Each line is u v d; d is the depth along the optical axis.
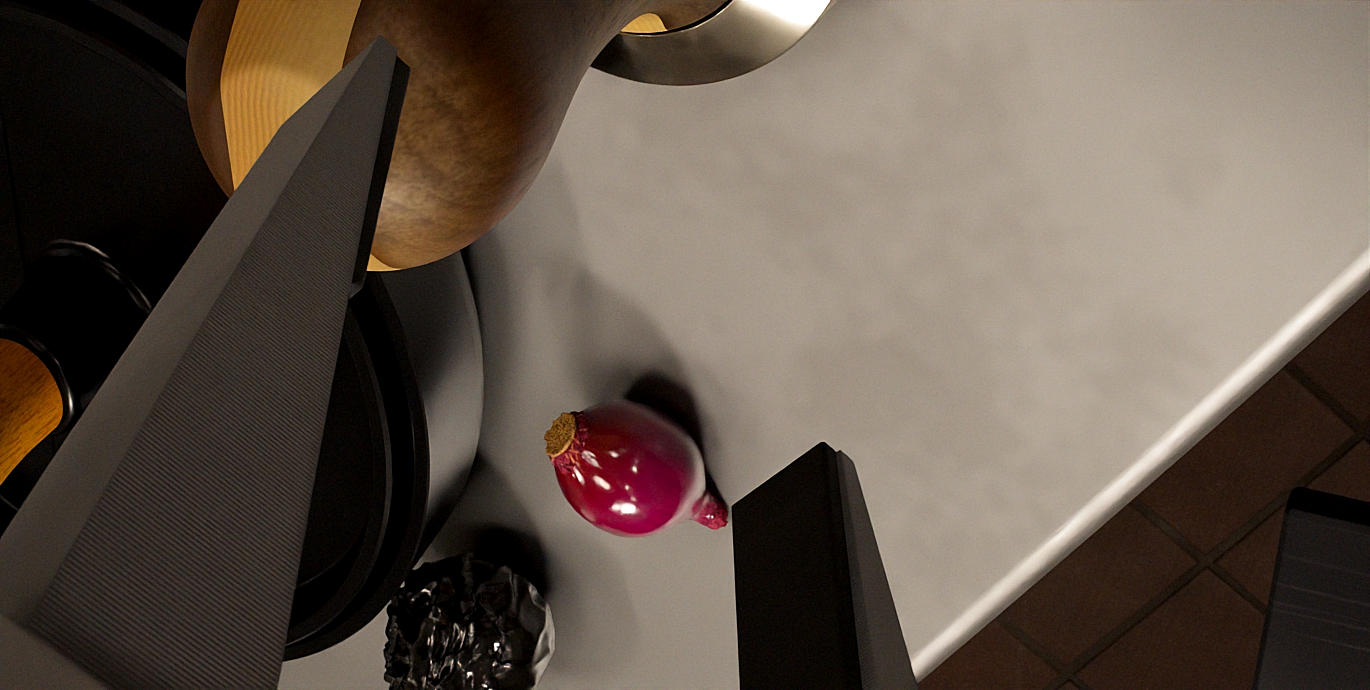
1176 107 0.256
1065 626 1.491
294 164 0.140
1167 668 1.472
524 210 0.307
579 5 0.215
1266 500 1.363
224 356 0.117
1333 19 0.241
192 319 0.121
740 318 0.302
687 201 0.294
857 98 0.274
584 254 0.307
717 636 0.338
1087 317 0.277
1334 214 0.254
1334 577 0.470
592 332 0.314
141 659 0.095
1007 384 0.288
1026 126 0.266
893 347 0.293
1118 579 1.449
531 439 0.331
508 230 0.311
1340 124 0.248
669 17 0.256
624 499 0.303
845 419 0.303
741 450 0.315
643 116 0.290
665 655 0.345
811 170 0.283
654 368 0.313
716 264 0.298
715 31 0.259
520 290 0.316
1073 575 1.463
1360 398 1.293
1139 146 0.261
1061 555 0.303
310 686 0.390
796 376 0.303
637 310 0.309
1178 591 1.433
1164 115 0.257
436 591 0.334
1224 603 1.421
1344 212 0.253
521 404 0.328
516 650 0.334
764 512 0.184
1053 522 0.298
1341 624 0.476
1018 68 0.262
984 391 0.291
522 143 0.202
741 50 0.261
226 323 0.119
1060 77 0.260
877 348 0.294
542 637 0.337
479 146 0.197
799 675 0.165
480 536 0.348
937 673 1.565
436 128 0.194
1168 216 0.264
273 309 0.124
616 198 0.299
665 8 0.253
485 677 0.332
